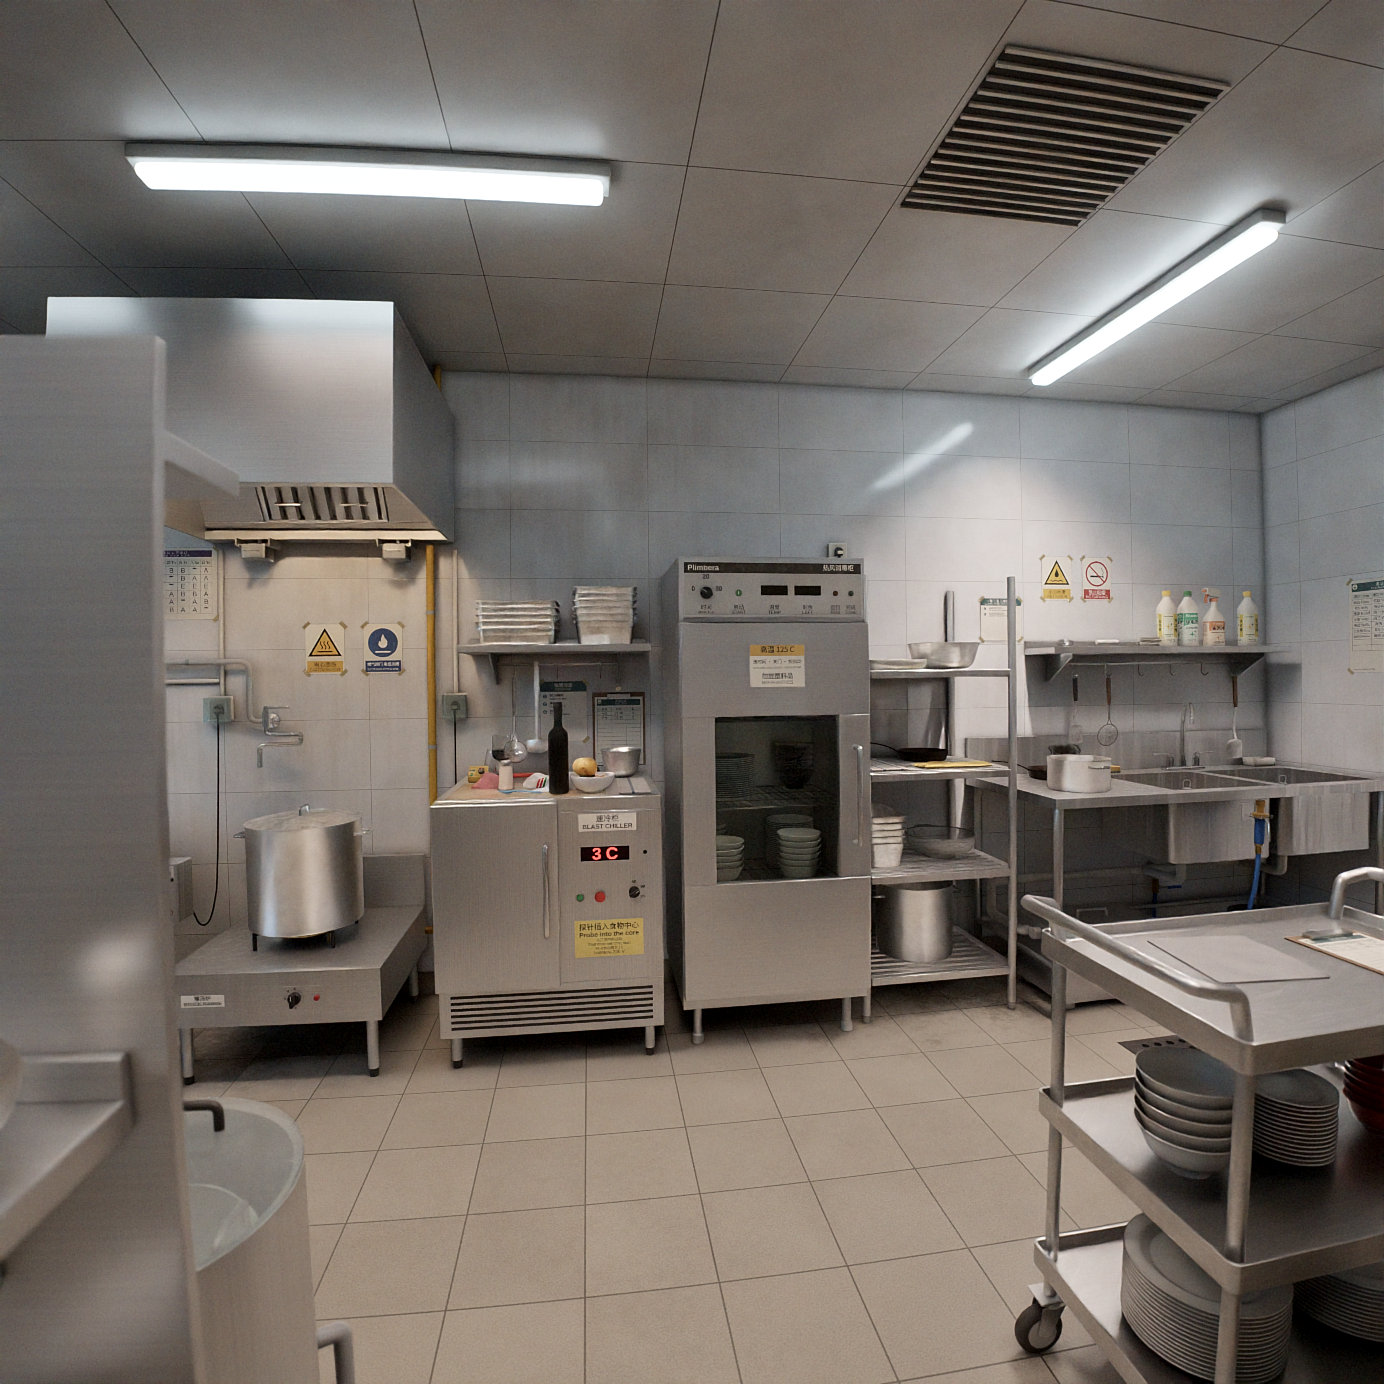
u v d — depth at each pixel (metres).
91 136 1.666
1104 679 3.573
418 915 2.998
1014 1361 1.372
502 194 1.865
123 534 0.555
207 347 2.089
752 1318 1.500
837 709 2.688
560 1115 2.257
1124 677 3.589
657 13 1.412
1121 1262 1.372
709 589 2.645
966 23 1.431
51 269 2.221
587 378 3.229
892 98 1.641
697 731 2.619
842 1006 2.807
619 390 3.248
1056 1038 1.383
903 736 3.434
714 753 2.628
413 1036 2.770
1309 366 3.082
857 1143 2.097
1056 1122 1.348
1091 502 3.559
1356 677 3.226
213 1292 0.745
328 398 2.137
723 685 2.631
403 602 3.130
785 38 1.476
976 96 1.625
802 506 3.362
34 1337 0.546
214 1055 2.597
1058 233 2.166
